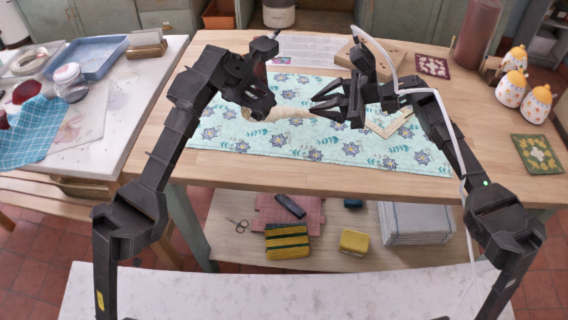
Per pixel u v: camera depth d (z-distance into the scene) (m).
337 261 1.271
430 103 0.555
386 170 0.775
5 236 1.534
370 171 0.774
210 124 0.878
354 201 1.420
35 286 1.360
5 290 1.331
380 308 0.715
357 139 0.836
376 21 2.292
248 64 0.575
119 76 1.081
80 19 2.445
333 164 0.789
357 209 1.422
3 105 1.025
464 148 0.495
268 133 0.853
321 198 1.448
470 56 1.009
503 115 0.905
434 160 0.788
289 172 0.775
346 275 0.772
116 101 0.991
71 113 0.964
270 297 0.741
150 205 0.477
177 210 0.988
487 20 0.887
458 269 0.763
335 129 0.860
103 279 0.454
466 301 0.705
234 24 2.559
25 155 0.845
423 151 0.809
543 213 0.809
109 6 2.351
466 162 0.477
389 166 0.779
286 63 1.057
